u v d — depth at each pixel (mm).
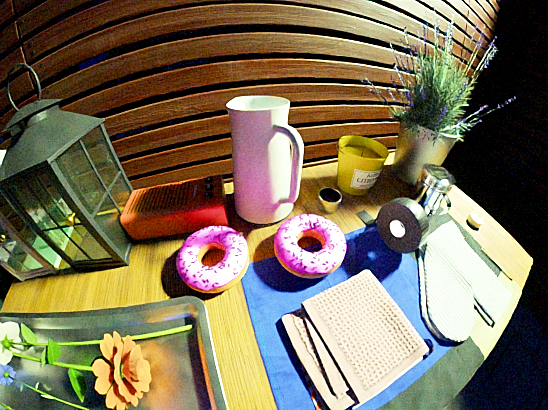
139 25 225
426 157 333
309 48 344
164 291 227
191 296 207
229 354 170
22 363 83
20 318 124
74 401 84
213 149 434
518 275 166
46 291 189
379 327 168
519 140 767
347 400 117
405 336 149
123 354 131
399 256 254
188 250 244
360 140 382
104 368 98
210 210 283
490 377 366
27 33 123
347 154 326
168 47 271
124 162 377
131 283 232
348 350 154
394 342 150
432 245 236
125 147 358
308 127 472
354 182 350
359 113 485
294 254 235
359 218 324
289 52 341
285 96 403
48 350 95
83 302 193
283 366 158
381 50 375
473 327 141
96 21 186
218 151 441
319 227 271
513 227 521
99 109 288
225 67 330
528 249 404
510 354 390
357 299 198
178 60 292
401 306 194
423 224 208
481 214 299
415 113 325
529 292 505
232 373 153
